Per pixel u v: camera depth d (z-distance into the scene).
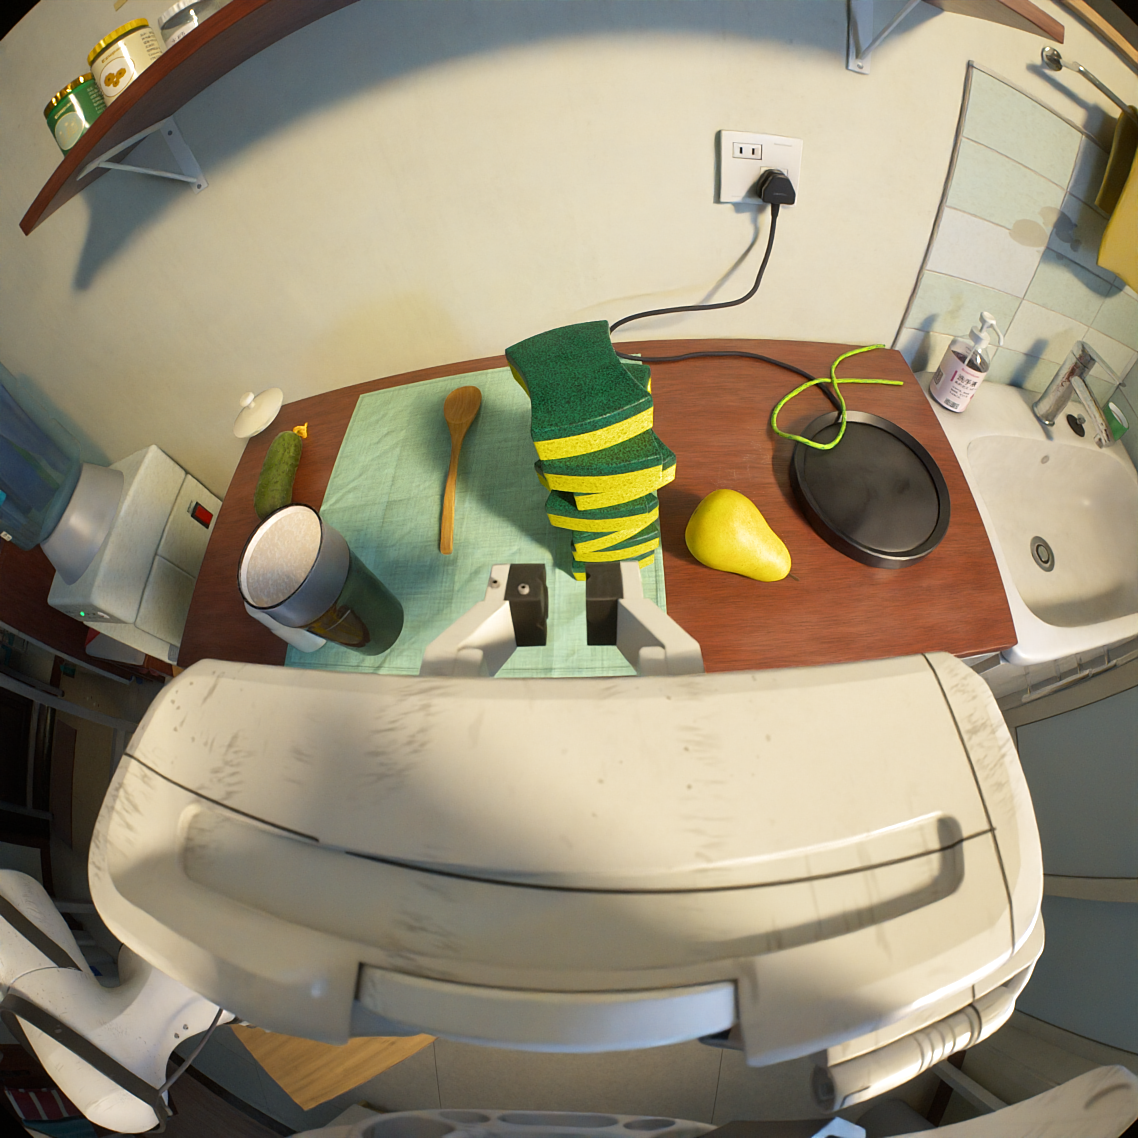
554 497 0.322
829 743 0.072
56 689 1.428
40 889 0.122
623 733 0.077
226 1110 0.499
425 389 0.554
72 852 1.068
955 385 0.436
